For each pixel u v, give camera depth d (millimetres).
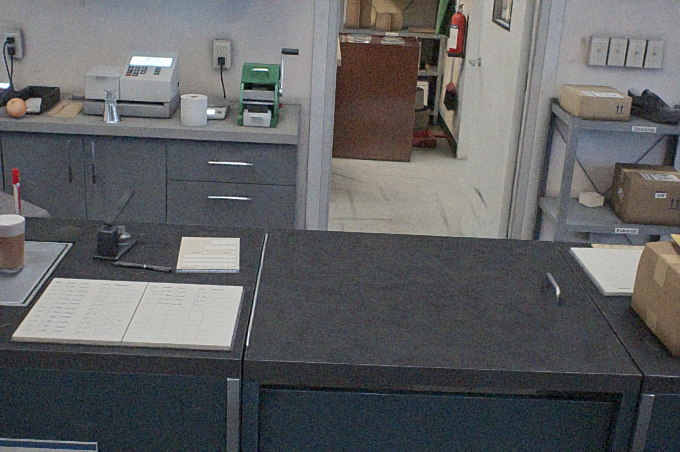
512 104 4023
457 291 1943
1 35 3751
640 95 3754
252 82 3489
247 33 3766
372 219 5224
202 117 3394
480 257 2145
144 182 3444
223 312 1754
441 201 5625
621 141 3955
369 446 1701
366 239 2218
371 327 1752
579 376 1623
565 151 3967
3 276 1883
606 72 3848
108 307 1745
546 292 1965
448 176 6172
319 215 4046
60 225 2192
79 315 1705
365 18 7470
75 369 1601
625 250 2215
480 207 4604
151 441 1655
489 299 1912
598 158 3980
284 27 3761
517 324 1801
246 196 3451
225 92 3851
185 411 1634
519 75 3951
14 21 3732
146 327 1674
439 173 6231
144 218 3494
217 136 3354
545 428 1694
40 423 1638
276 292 1885
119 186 3447
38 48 3772
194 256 2047
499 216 4194
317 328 1735
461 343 1708
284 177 3446
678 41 3807
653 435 1669
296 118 3613
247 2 3723
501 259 2140
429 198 5671
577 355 1686
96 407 1628
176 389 1618
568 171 3597
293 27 3761
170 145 3395
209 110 3532
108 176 3433
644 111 3664
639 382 1629
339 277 1981
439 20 6939
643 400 1639
